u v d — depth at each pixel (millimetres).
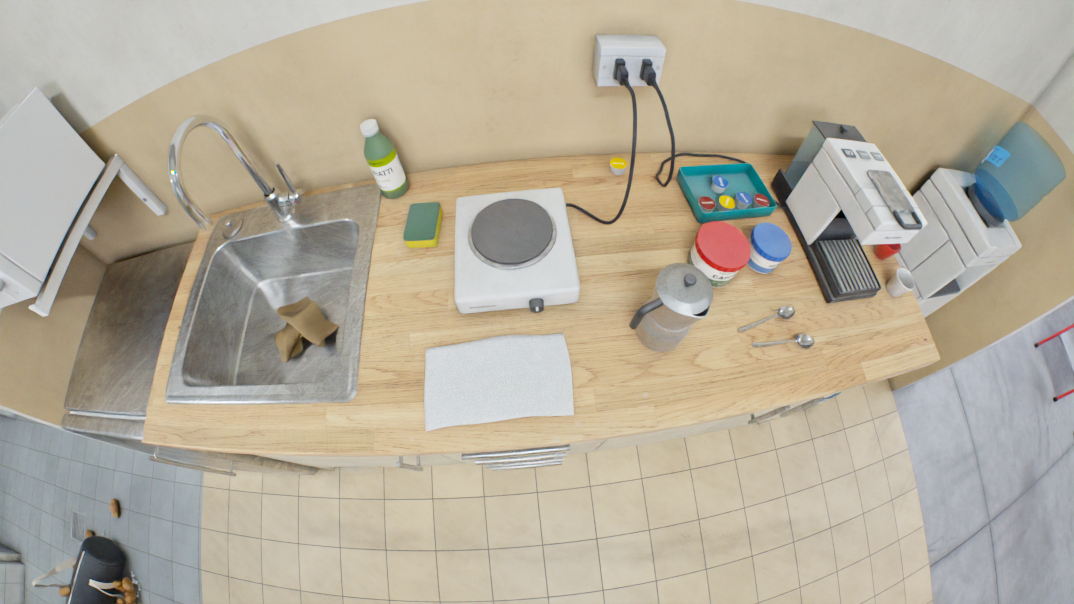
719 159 863
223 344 777
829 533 1194
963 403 1373
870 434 1368
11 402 466
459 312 684
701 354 638
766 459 1365
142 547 1120
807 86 685
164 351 651
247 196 817
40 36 268
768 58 632
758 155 875
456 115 732
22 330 534
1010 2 342
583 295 695
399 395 616
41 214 377
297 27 497
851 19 520
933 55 542
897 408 1409
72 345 724
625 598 1157
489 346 648
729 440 1412
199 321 706
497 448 578
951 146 798
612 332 661
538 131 794
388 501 1331
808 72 652
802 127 796
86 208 502
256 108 615
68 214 446
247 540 1216
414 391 619
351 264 927
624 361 637
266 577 1150
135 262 852
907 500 1202
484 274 647
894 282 657
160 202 742
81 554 856
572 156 863
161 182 696
